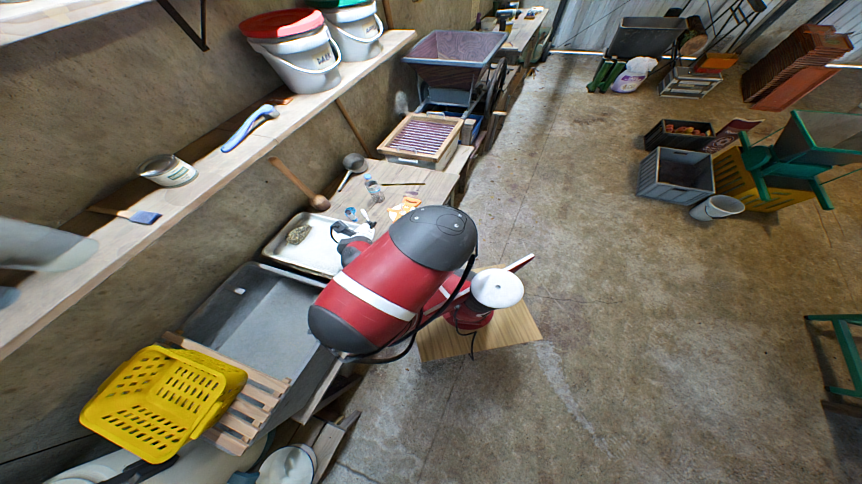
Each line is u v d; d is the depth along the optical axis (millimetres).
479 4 2037
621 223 1846
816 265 1570
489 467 1145
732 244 1690
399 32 1011
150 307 726
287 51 625
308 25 601
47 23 305
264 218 963
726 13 2743
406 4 1216
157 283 717
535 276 1656
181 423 610
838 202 1821
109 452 786
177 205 520
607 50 2916
